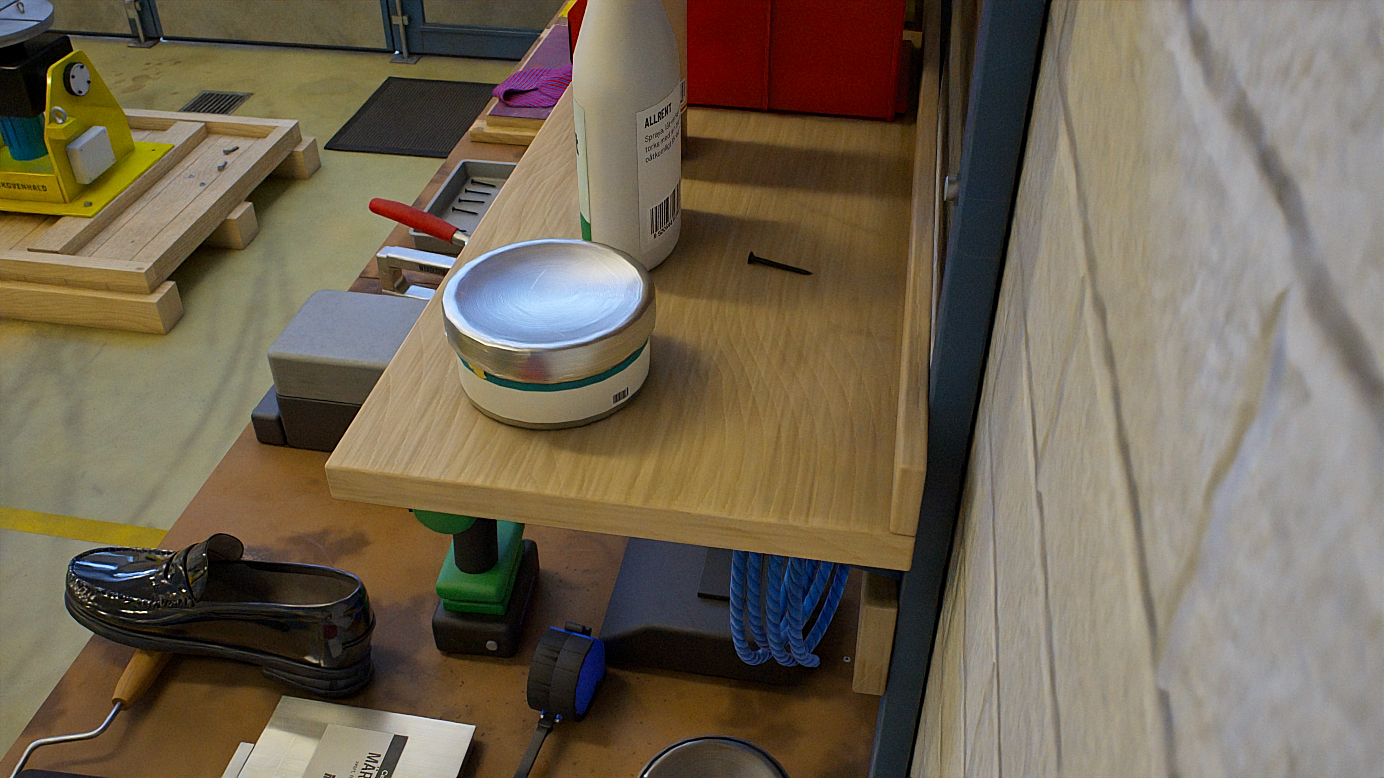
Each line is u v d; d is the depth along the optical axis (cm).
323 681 100.4
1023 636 33.6
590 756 97.8
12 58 310.9
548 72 199.9
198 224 319.3
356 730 97.6
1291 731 13.4
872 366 62.8
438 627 104.1
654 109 64.3
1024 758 31.1
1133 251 24.6
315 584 103.9
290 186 368.6
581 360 55.8
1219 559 16.7
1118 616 22.5
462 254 72.0
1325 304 13.8
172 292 305.3
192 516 120.5
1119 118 27.6
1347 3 14.0
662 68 64.0
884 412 59.7
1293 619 13.7
